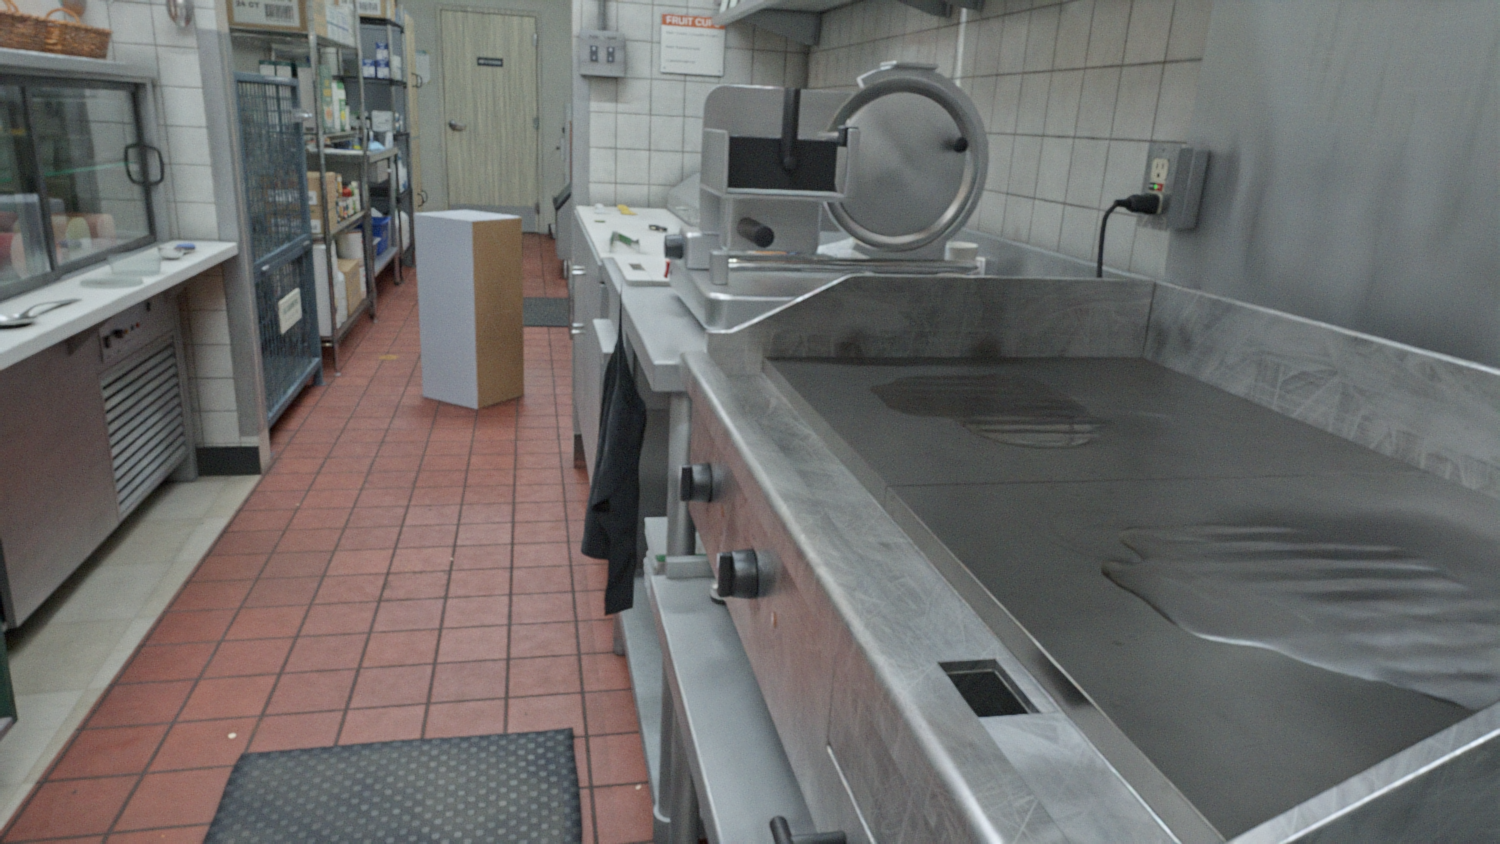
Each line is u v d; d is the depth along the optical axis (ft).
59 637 7.351
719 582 2.861
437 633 7.654
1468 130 3.175
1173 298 4.046
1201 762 1.490
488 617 7.931
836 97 4.687
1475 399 2.777
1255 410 3.486
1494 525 2.518
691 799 4.322
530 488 10.668
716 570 3.458
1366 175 3.551
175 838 5.447
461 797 5.826
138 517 9.448
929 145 4.847
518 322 13.742
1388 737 1.583
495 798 5.832
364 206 17.851
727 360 3.876
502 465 11.308
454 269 12.967
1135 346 4.228
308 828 5.526
